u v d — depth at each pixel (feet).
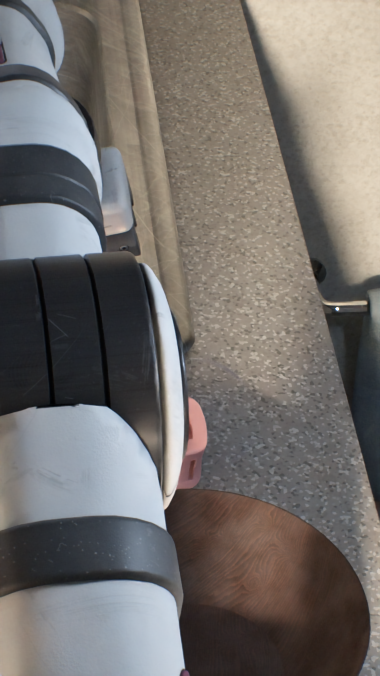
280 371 3.429
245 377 3.409
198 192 3.915
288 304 3.603
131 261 1.358
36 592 1.196
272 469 3.204
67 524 1.217
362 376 5.912
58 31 2.198
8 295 1.309
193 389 3.372
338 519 3.109
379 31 5.166
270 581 2.899
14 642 1.183
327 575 2.831
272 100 5.289
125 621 1.193
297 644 2.830
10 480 1.241
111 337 1.297
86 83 4.656
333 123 5.376
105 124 4.197
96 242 1.462
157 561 1.232
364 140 5.432
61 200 1.454
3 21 1.909
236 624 2.889
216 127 4.141
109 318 1.305
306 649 2.809
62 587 1.198
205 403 3.341
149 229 3.777
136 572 1.212
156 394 1.297
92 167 1.573
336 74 5.253
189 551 2.929
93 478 1.246
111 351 1.294
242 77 4.337
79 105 2.393
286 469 3.206
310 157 5.454
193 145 4.071
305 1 5.063
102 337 1.299
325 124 5.375
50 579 1.194
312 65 5.221
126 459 1.268
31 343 1.286
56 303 1.308
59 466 1.246
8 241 1.407
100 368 1.289
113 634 1.184
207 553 2.930
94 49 4.542
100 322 1.305
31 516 1.225
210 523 2.926
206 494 2.914
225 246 3.755
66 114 1.558
